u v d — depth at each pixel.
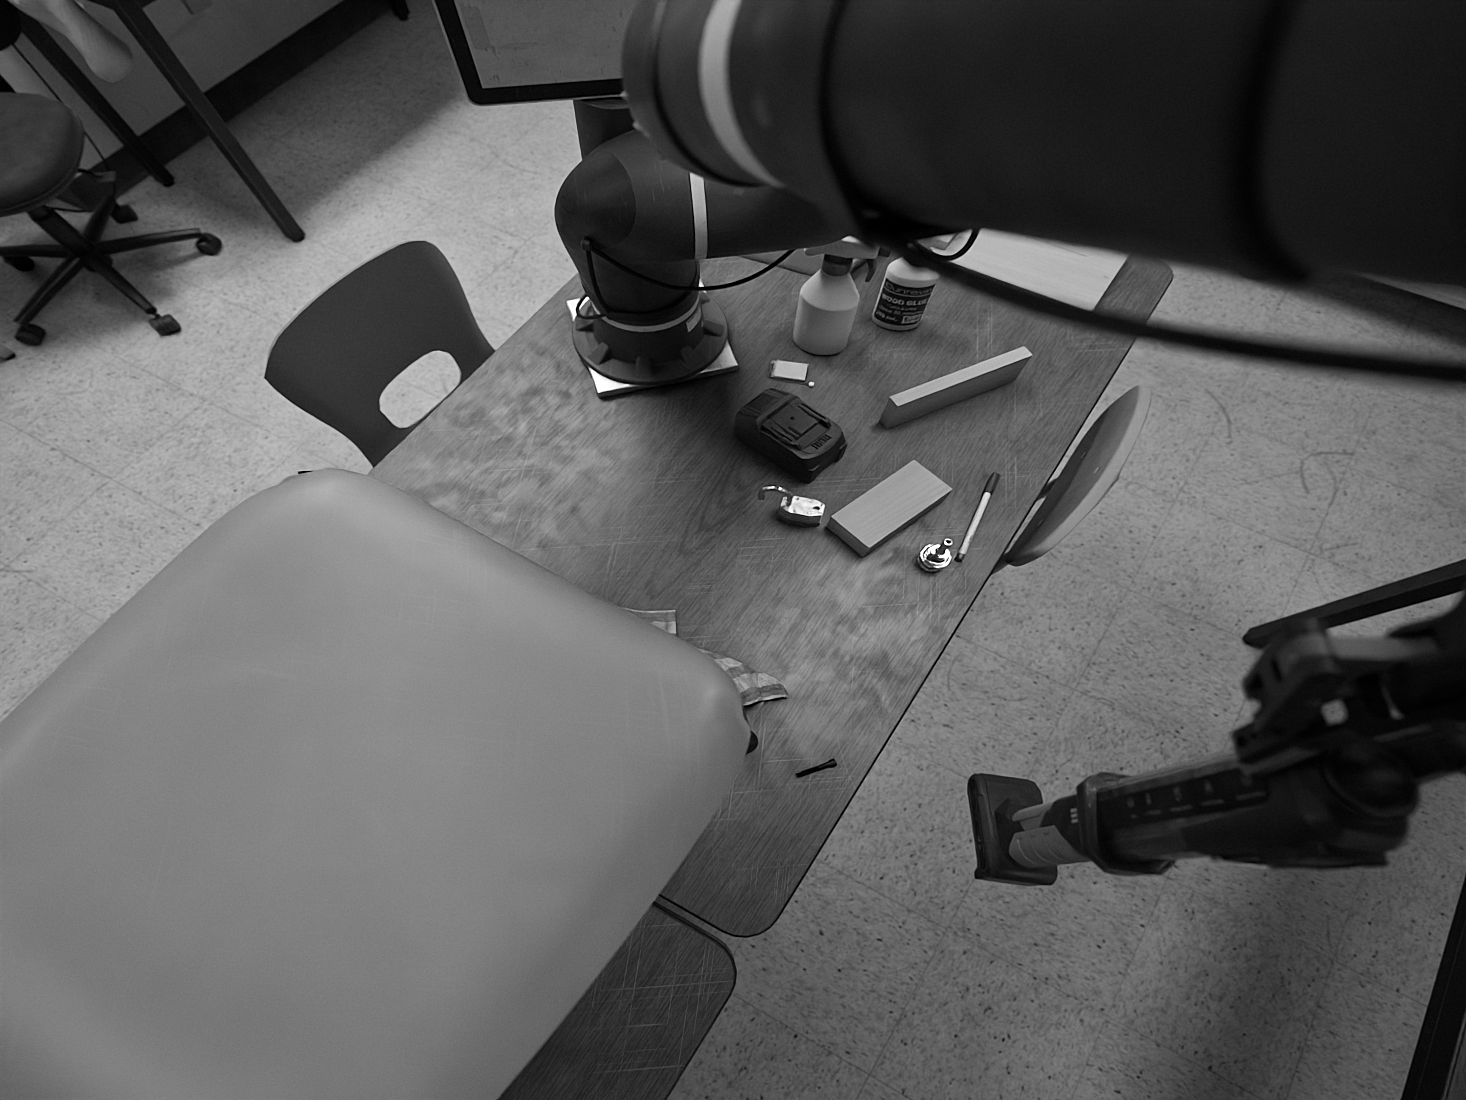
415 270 1.174
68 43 1.914
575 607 0.488
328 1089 0.380
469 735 0.452
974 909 1.420
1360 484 1.791
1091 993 1.362
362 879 0.425
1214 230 0.123
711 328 1.030
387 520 0.507
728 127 0.261
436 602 0.484
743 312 1.088
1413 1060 0.778
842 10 0.177
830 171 0.207
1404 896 1.426
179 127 2.235
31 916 0.413
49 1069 0.370
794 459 0.931
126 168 2.181
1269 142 0.108
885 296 1.015
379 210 2.175
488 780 0.441
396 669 0.469
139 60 2.060
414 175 2.233
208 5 2.103
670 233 0.700
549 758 0.443
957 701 1.582
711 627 0.892
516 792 0.437
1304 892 1.429
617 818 0.424
